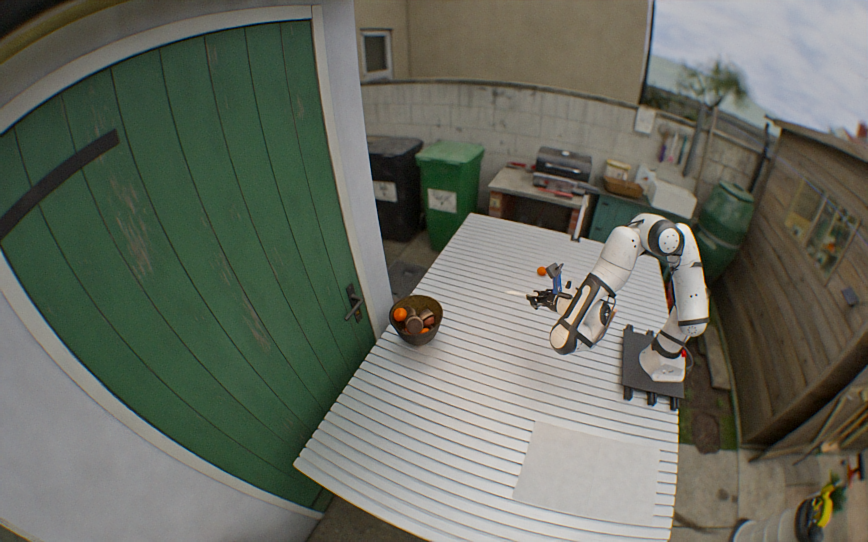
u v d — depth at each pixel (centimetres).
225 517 66.0
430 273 154.7
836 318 76.4
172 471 48.9
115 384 35.7
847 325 65.9
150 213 40.9
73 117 17.6
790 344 118.0
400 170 263.9
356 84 87.0
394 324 118.1
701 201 220.1
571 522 67.6
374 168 270.1
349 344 128.1
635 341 113.6
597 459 82.2
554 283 99.1
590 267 157.0
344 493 75.8
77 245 25.8
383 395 103.4
